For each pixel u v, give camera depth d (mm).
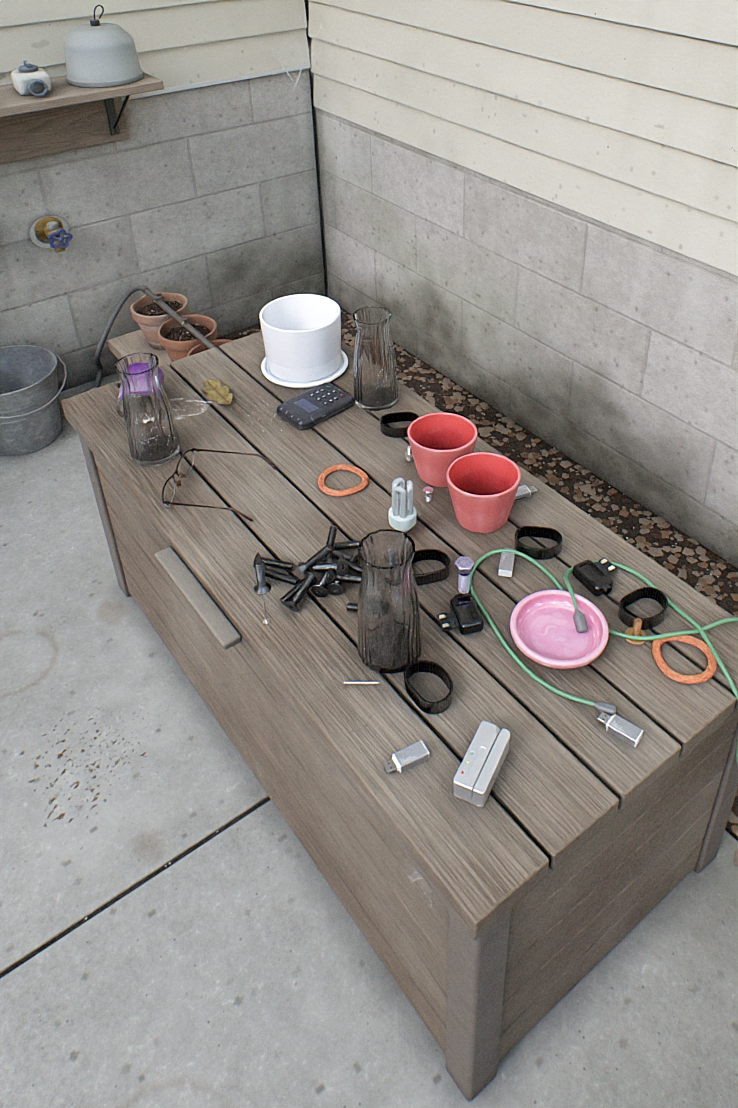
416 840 953
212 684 1553
